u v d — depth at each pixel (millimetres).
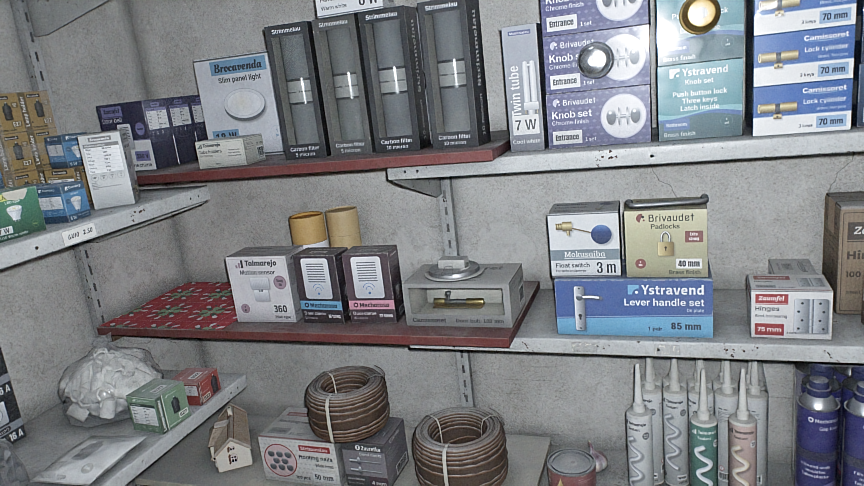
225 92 1482
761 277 1167
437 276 1297
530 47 1151
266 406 1896
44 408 1431
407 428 1717
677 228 1135
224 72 1469
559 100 1161
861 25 995
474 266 1318
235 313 1519
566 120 1167
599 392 1552
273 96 1449
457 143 1203
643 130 1130
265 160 1381
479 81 1189
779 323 1115
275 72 1290
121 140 1194
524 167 1160
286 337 1368
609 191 1419
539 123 1182
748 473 1237
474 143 1189
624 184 1405
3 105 1256
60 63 1489
